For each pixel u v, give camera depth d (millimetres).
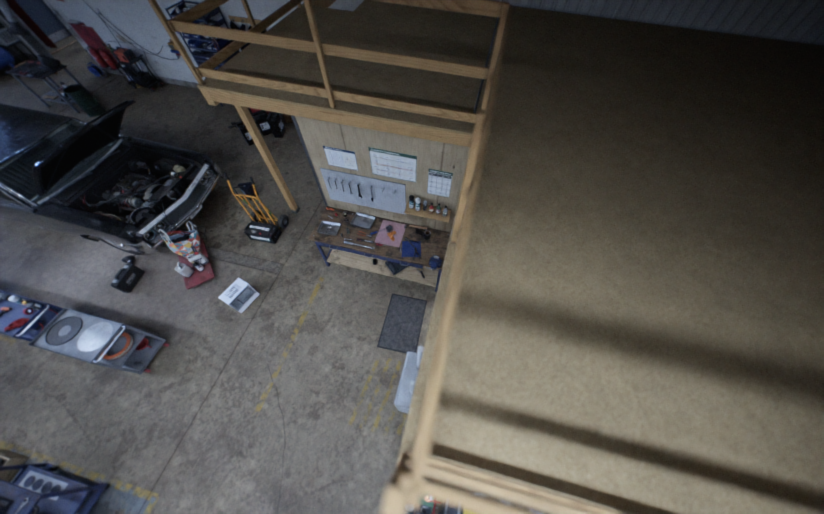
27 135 4504
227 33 2741
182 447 3563
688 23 4567
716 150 2908
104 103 7374
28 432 3595
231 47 3473
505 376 1683
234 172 6181
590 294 1988
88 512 3217
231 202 5725
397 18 4437
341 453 3582
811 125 3208
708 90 3553
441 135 3030
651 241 2255
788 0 4120
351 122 3164
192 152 5184
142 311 4473
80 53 8707
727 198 2541
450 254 2129
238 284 4342
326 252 5164
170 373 4011
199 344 4234
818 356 1806
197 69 3130
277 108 3245
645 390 1666
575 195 2500
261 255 5087
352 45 3898
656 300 1980
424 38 4087
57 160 3934
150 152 5176
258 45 3811
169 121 7060
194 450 3551
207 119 7152
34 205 4308
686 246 2239
